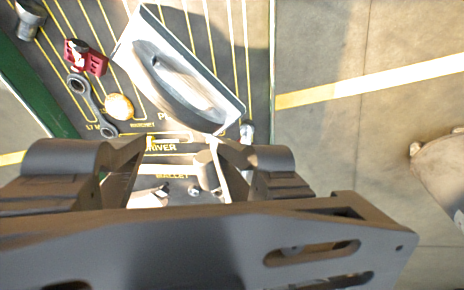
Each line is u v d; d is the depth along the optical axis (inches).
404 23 39.35
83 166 2.76
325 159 60.09
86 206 2.63
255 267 2.07
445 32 39.86
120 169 4.59
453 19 38.71
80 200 2.45
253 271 2.08
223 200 22.45
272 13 10.55
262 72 14.42
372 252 2.53
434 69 43.59
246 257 1.97
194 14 12.69
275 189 3.13
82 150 2.81
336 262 2.41
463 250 79.46
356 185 65.18
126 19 13.21
